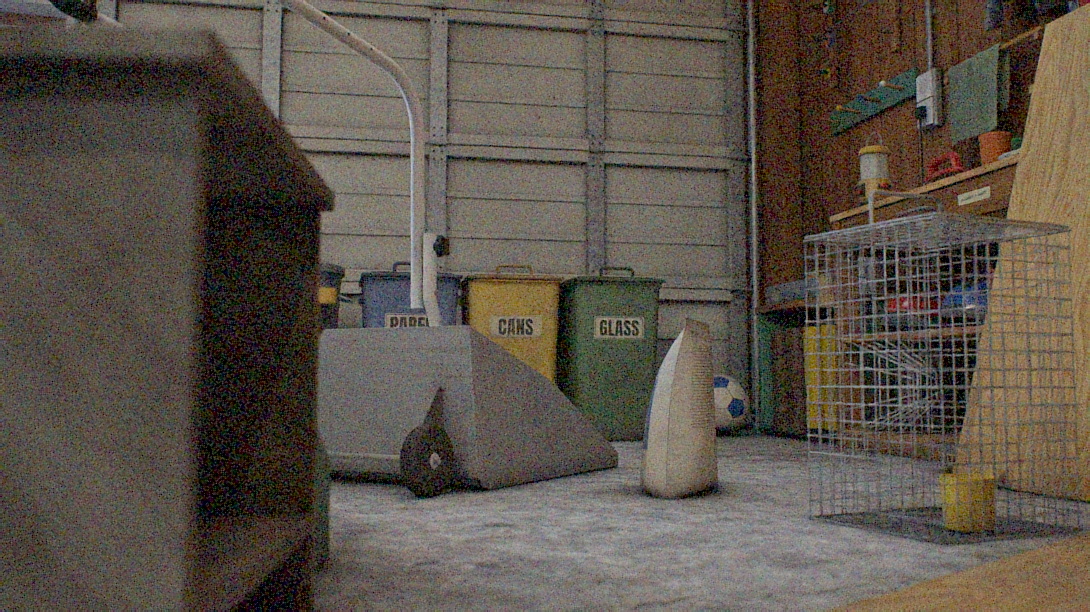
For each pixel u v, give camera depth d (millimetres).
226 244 870
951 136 3046
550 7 3845
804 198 4037
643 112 3921
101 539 470
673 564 1079
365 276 3063
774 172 4040
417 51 3761
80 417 473
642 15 3918
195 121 488
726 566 1067
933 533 1277
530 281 3152
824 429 3211
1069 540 1179
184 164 486
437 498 1666
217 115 575
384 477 1877
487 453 1785
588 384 3185
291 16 3677
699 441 1699
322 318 1022
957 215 1249
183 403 477
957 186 2366
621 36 3927
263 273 870
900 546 1193
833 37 3677
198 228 491
